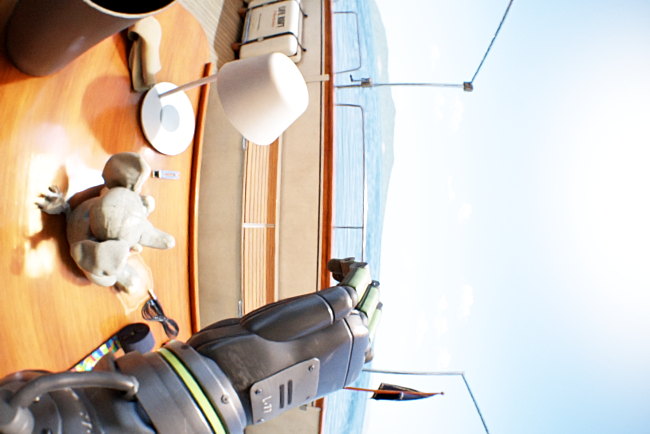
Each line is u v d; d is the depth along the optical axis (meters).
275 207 2.046
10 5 0.123
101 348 0.394
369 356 0.202
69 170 0.346
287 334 0.121
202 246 1.706
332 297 0.137
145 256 0.543
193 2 1.404
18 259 0.248
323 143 2.046
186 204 0.685
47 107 0.277
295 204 2.107
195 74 0.662
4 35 0.143
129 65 0.433
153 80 0.478
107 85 0.395
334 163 2.047
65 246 0.344
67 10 0.120
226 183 1.655
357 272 0.167
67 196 0.346
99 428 0.053
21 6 0.104
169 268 0.621
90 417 0.055
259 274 1.795
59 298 0.322
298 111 0.473
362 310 0.157
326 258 2.025
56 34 0.150
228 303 1.643
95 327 0.393
